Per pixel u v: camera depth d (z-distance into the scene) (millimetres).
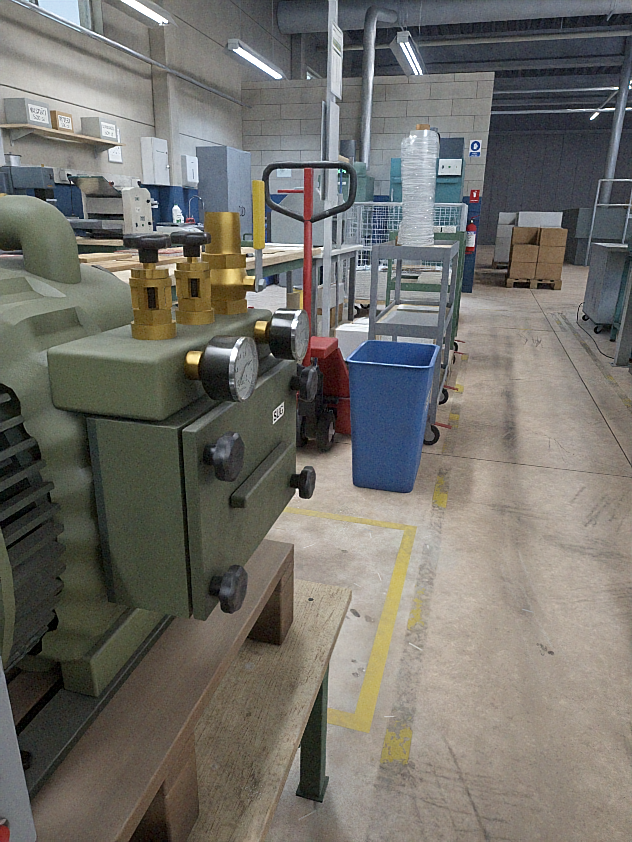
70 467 476
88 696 573
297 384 640
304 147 8403
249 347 469
